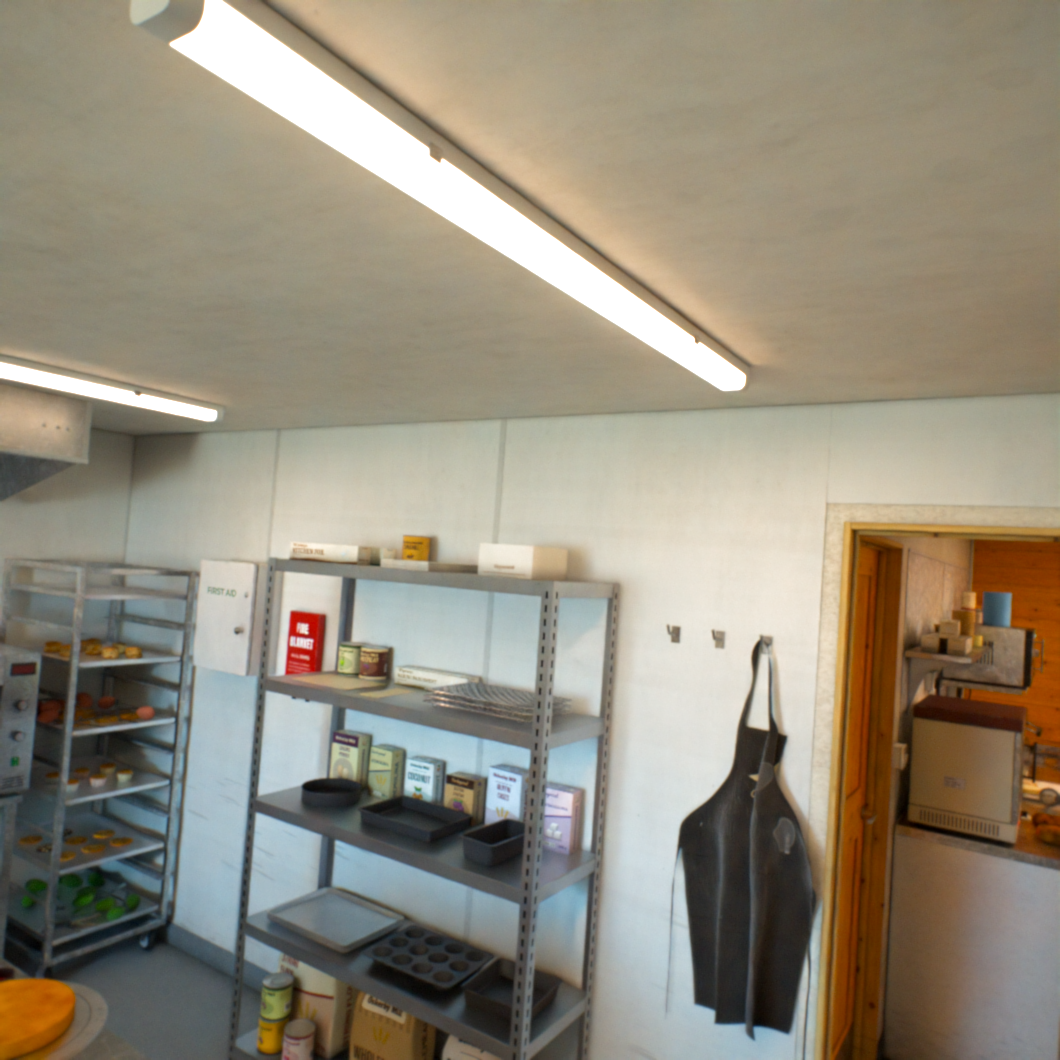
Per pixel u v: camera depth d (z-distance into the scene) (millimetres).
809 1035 2177
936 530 2086
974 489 2053
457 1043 2493
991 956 3029
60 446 3067
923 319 1510
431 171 961
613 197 1104
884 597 3112
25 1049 1268
